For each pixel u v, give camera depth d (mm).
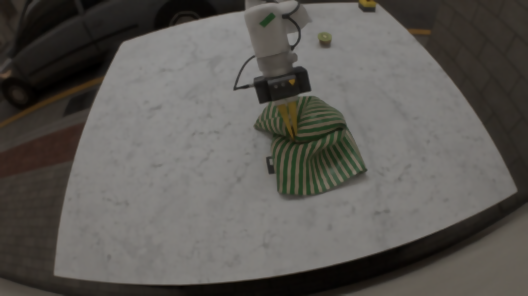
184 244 495
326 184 536
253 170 581
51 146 1998
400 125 609
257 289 1201
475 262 215
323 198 524
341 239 469
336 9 1011
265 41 421
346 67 757
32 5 1561
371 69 744
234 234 500
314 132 542
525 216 331
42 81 2343
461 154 534
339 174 543
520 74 867
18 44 1819
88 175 623
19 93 2311
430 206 475
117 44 2289
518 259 113
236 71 791
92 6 1909
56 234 1447
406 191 505
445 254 559
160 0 1967
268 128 602
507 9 791
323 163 566
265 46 427
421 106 639
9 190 1743
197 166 603
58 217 1531
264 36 417
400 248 1185
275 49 428
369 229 472
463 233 1171
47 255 1344
